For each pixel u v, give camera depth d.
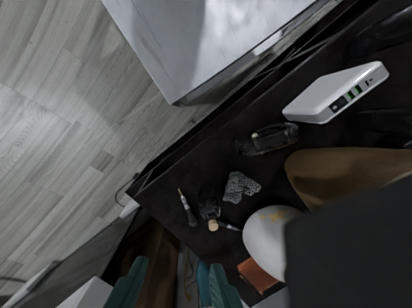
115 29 0.760
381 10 0.250
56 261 1.147
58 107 0.849
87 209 1.047
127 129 0.901
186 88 0.295
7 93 0.824
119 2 0.255
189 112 0.890
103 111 0.864
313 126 0.295
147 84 0.834
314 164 0.227
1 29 0.755
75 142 0.909
